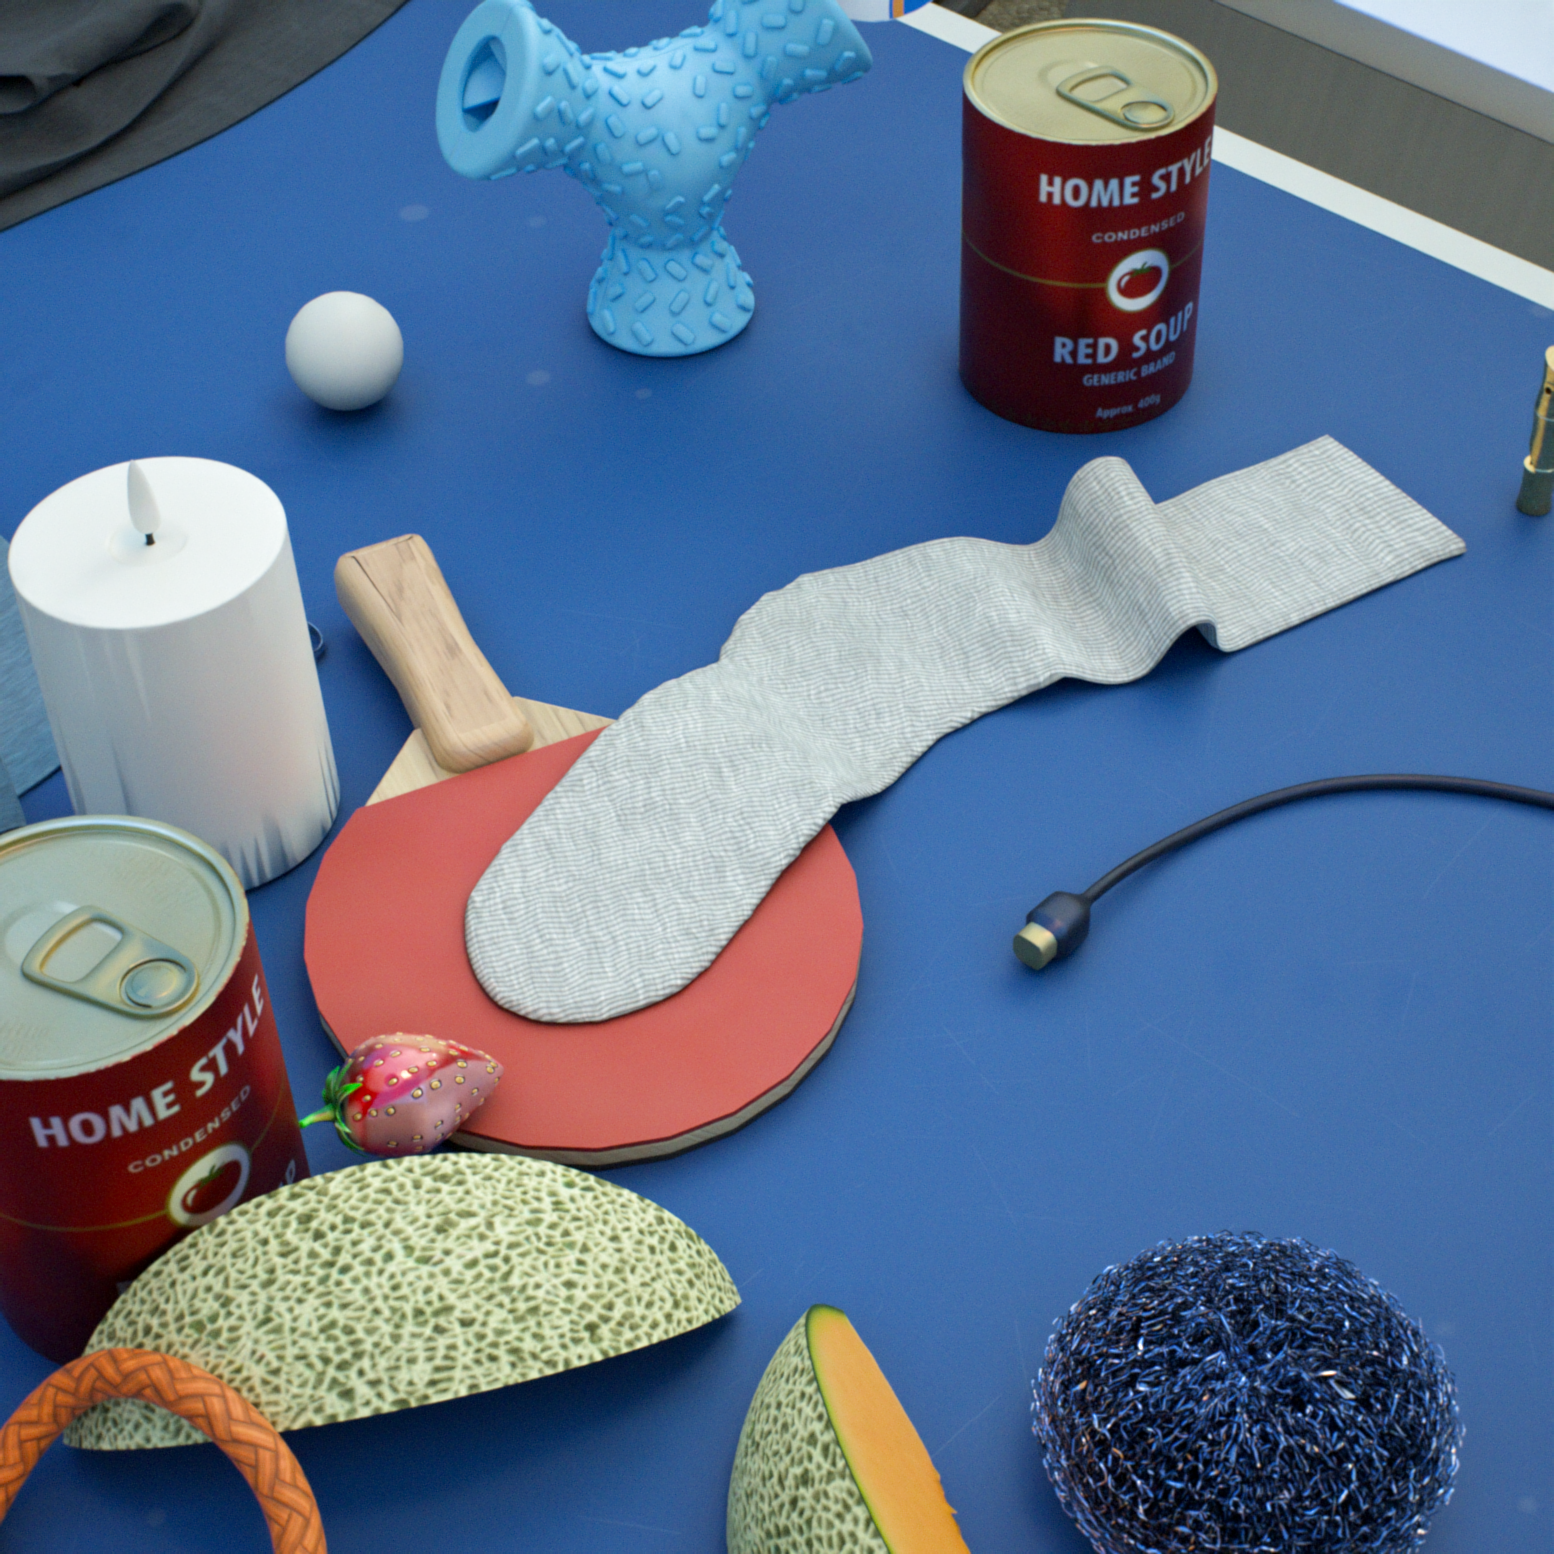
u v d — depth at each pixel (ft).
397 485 2.981
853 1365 2.079
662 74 2.962
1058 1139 2.304
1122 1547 1.992
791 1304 2.189
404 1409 2.127
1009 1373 2.137
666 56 2.979
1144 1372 1.988
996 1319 2.174
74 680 2.361
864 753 2.635
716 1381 2.139
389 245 3.331
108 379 3.141
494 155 2.870
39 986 1.982
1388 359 3.109
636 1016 2.363
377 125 3.540
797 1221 2.249
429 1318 1.986
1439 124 5.149
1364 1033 2.380
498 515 2.939
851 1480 1.877
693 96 2.963
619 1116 2.289
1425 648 2.746
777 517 2.924
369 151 3.493
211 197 3.422
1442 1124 2.305
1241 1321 2.014
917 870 2.537
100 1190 1.996
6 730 2.702
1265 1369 1.995
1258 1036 2.381
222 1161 2.045
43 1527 2.059
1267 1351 2.005
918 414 3.052
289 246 3.335
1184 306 2.966
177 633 2.317
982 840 2.564
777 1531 1.920
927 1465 2.061
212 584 2.342
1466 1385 2.118
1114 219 2.831
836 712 2.678
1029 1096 2.339
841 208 3.366
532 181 3.430
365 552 2.749
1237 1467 1.939
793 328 3.180
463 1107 2.240
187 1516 2.063
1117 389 2.981
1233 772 2.622
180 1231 2.055
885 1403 2.081
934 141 3.477
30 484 3.000
